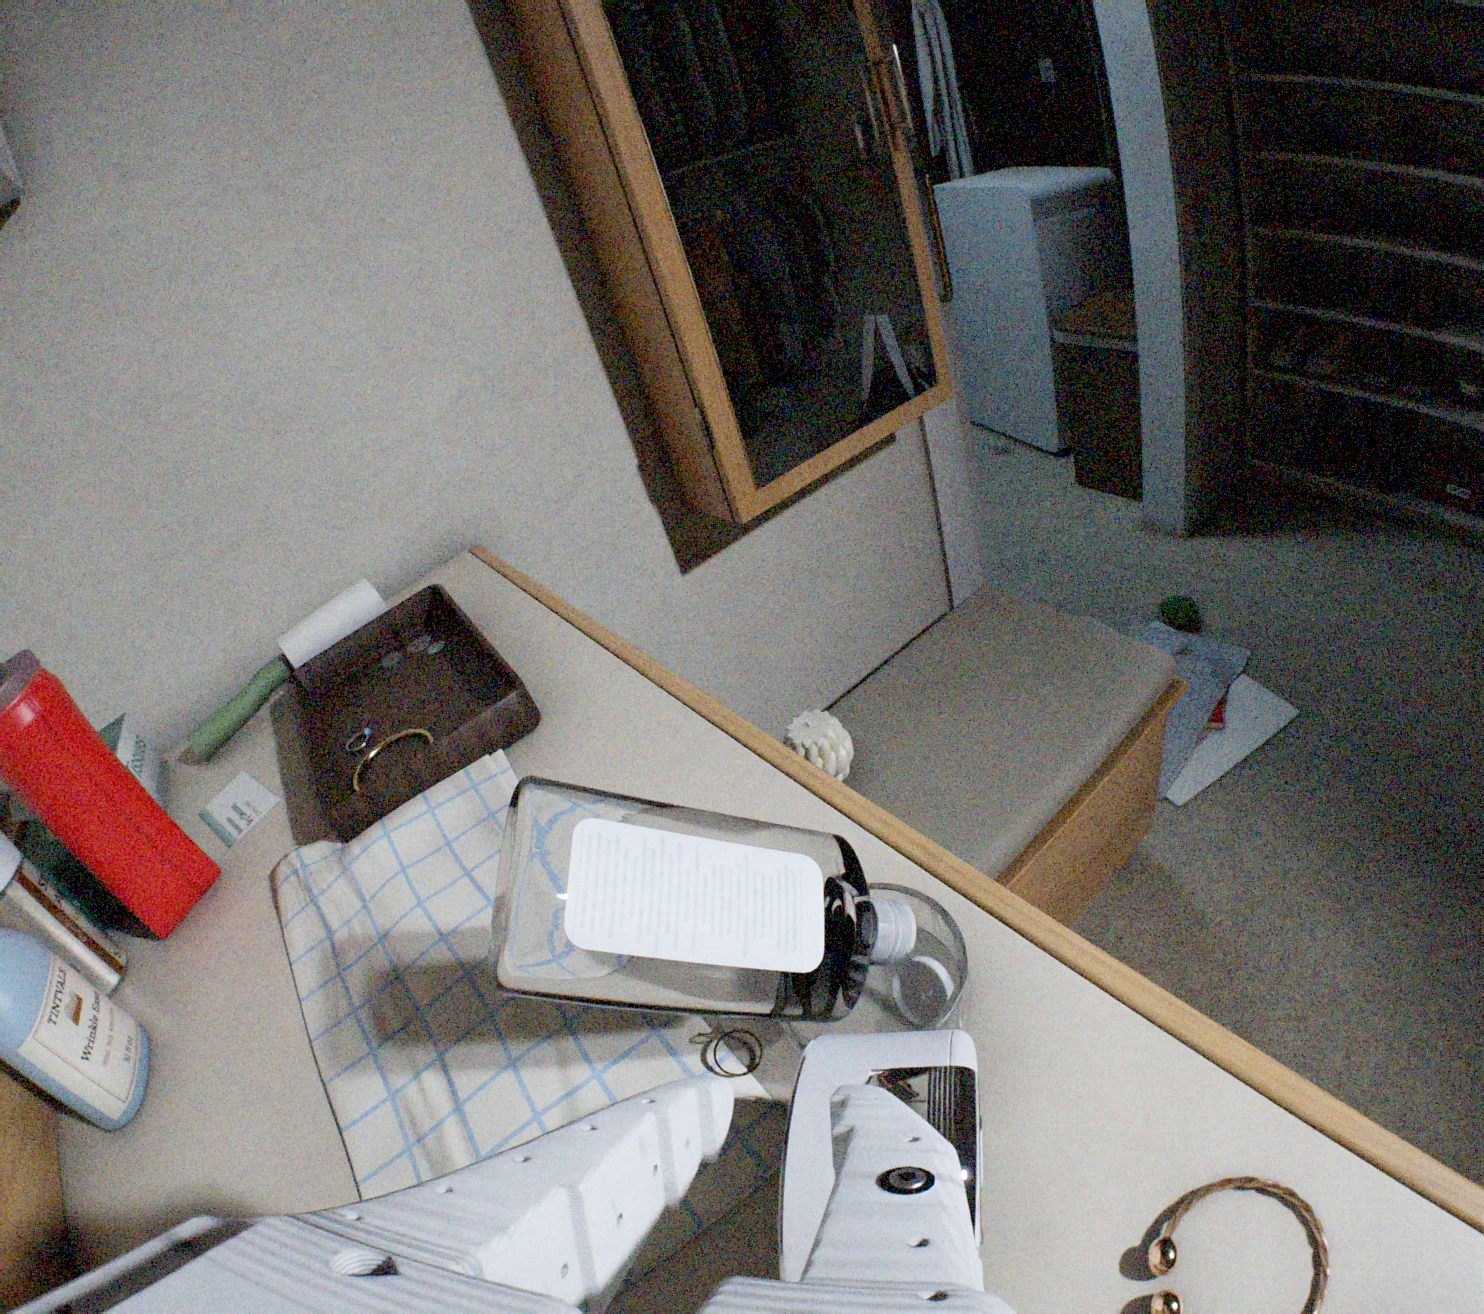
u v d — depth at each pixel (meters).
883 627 1.285
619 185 0.664
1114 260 2.119
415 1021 0.357
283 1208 0.287
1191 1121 0.230
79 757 0.384
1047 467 2.402
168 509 0.618
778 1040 0.307
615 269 0.761
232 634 0.696
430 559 0.800
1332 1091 0.864
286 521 0.693
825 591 1.174
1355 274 1.596
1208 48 1.307
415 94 0.601
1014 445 2.577
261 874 0.483
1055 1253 0.212
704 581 1.032
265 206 0.568
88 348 0.520
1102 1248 0.208
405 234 0.656
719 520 1.011
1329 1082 0.875
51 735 0.365
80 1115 0.347
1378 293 1.487
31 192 0.429
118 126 0.453
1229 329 1.739
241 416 0.631
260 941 0.432
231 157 0.530
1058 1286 0.203
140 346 0.550
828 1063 0.203
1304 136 1.528
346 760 0.550
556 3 0.551
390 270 0.663
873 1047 0.207
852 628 1.240
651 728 0.487
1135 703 0.967
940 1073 0.187
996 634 1.143
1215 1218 0.201
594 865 0.251
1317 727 1.349
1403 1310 0.145
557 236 0.746
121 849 0.415
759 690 1.165
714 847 0.275
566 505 0.874
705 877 0.267
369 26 0.545
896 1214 0.060
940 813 0.923
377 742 0.557
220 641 0.691
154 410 0.579
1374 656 1.423
